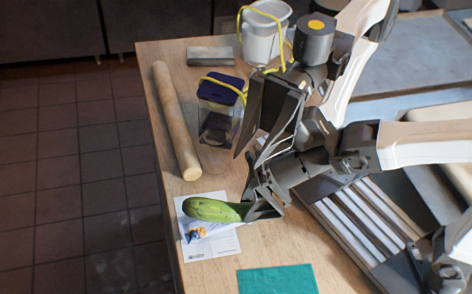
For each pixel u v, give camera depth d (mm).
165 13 2645
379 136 720
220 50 1545
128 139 2483
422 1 3627
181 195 1132
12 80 2752
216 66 1486
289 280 995
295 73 709
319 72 732
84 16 2540
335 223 1053
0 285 1897
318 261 1031
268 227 1083
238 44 1581
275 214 841
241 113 1341
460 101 1222
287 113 654
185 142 1186
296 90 647
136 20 2632
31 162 2339
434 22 1739
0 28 2474
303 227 1089
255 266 1013
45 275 1935
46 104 2630
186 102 1365
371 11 857
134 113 2623
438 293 921
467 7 3449
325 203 1092
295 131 690
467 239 799
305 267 1018
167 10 2635
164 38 2760
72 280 1927
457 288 896
